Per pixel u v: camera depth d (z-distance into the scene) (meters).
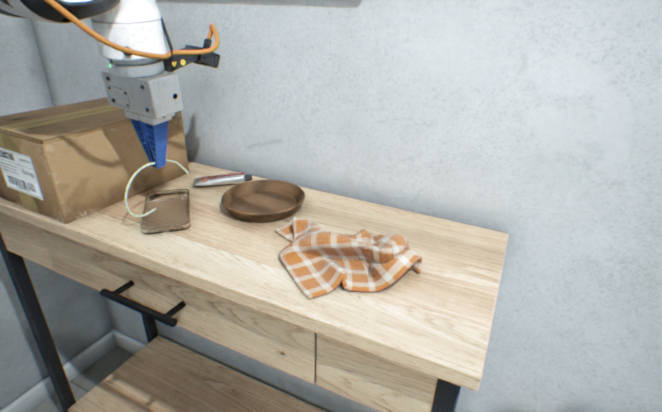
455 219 0.724
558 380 0.759
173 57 0.616
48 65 1.046
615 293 0.653
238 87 0.816
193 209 0.715
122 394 1.070
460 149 0.673
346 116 0.738
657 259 0.607
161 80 0.561
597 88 0.558
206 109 0.874
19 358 1.166
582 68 0.556
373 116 0.716
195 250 0.597
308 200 0.765
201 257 0.581
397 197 0.757
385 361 0.479
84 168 0.659
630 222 0.604
